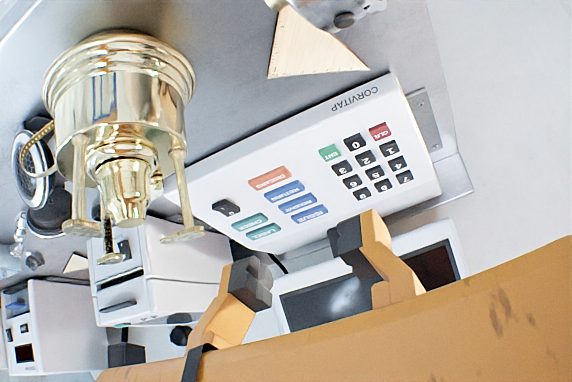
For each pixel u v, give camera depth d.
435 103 0.405
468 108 0.583
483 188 0.549
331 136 0.364
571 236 0.085
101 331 0.729
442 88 0.379
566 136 0.502
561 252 0.084
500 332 0.082
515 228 0.515
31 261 0.532
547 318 0.076
